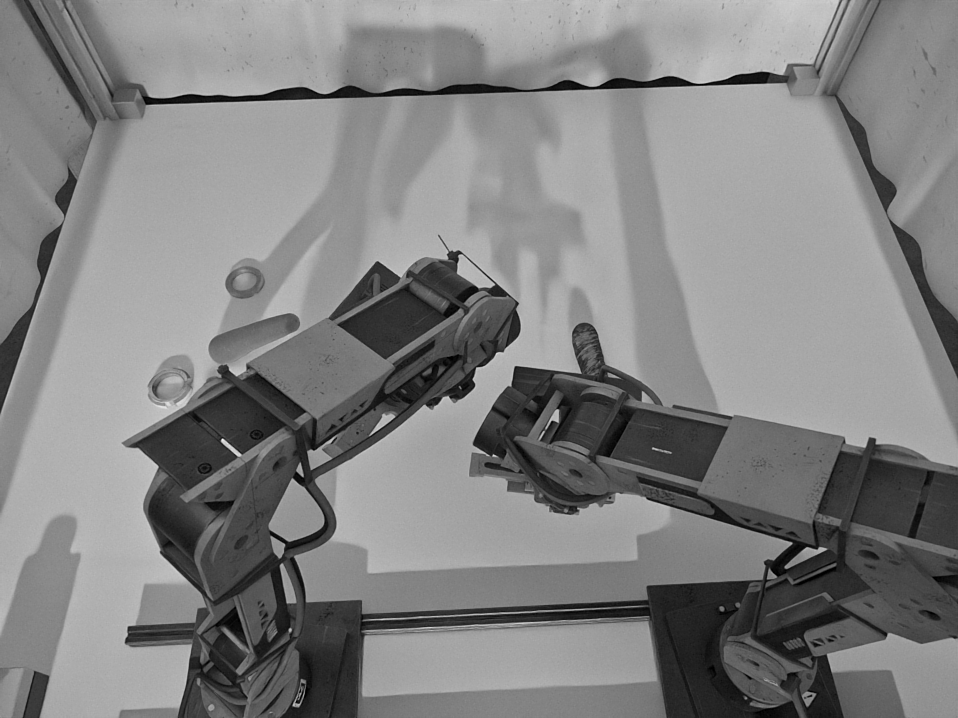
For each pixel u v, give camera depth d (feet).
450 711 2.699
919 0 3.700
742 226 3.902
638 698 2.720
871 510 1.483
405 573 2.960
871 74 4.119
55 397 3.379
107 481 3.167
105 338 3.545
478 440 2.123
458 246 3.836
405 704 2.712
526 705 2.709
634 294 3.673
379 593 2.919
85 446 3.252
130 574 2.961
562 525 3.061
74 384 3.414
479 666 2.779
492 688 2.739
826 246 3.830
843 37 4.100
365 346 1.786
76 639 2.832
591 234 3.876
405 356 1.797
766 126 4.297
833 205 3.977
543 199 4.005
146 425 3.304
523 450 1.967
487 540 3.029
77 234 3.884
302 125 4.311
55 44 3.907
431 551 3.006
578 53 4.347
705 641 2.693
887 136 3.987
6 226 3.546
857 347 3.509
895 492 1.489
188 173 4.112
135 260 3.793
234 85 4.382
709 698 2.595
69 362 3.476
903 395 3.374
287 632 2.195
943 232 3.598
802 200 3.996
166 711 2.702
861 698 2.719
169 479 1.603
